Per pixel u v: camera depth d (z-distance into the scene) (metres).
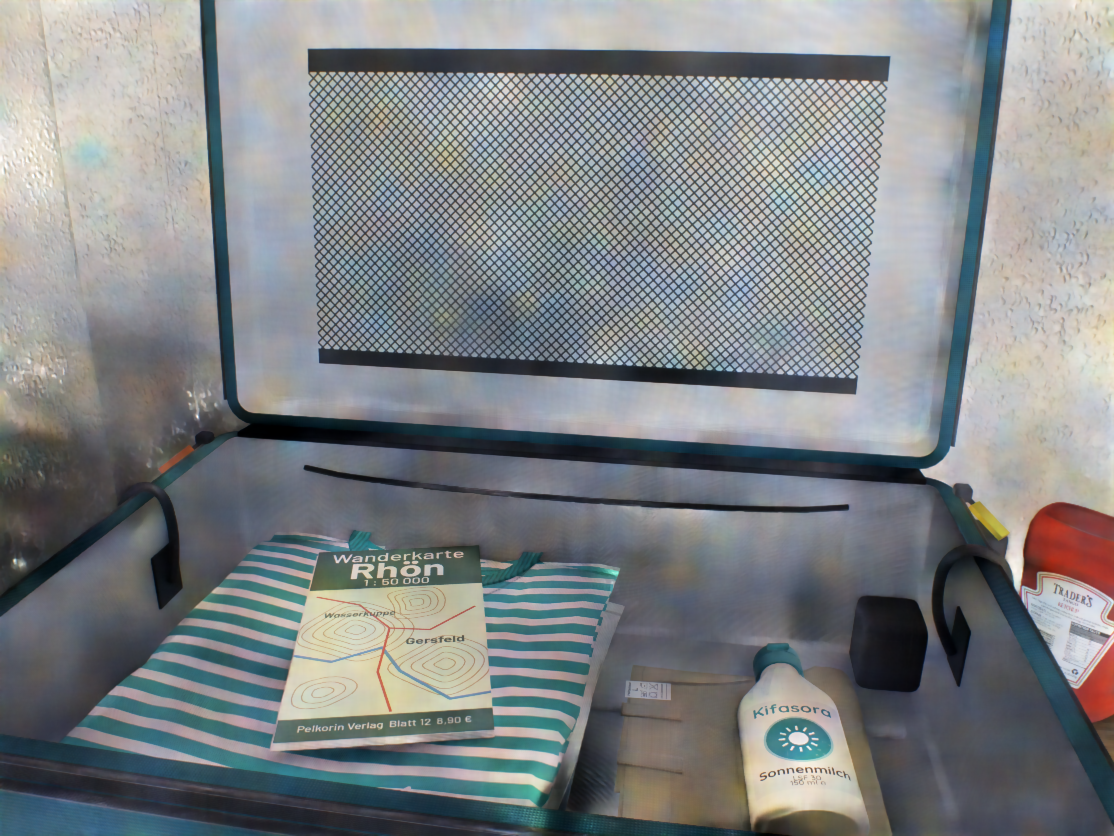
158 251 0.795
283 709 0.493
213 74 0.664
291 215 0.720
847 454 0.670
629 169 0.675
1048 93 0.637
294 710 0.492
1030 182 0.659
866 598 0.683
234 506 0.730
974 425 0.726
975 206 0.614
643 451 0.689
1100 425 0.709
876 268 0.668
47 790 0.378
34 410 0.772
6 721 0.484
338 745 0.472
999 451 0.730
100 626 0.564
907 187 0.650
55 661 0.523
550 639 0.579
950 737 0.571
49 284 0.779
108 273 0.811
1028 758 0.442
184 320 0.814
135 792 0.373
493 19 0.661
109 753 0.381
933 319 0.671
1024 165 0.656
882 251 0.664
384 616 0.580
